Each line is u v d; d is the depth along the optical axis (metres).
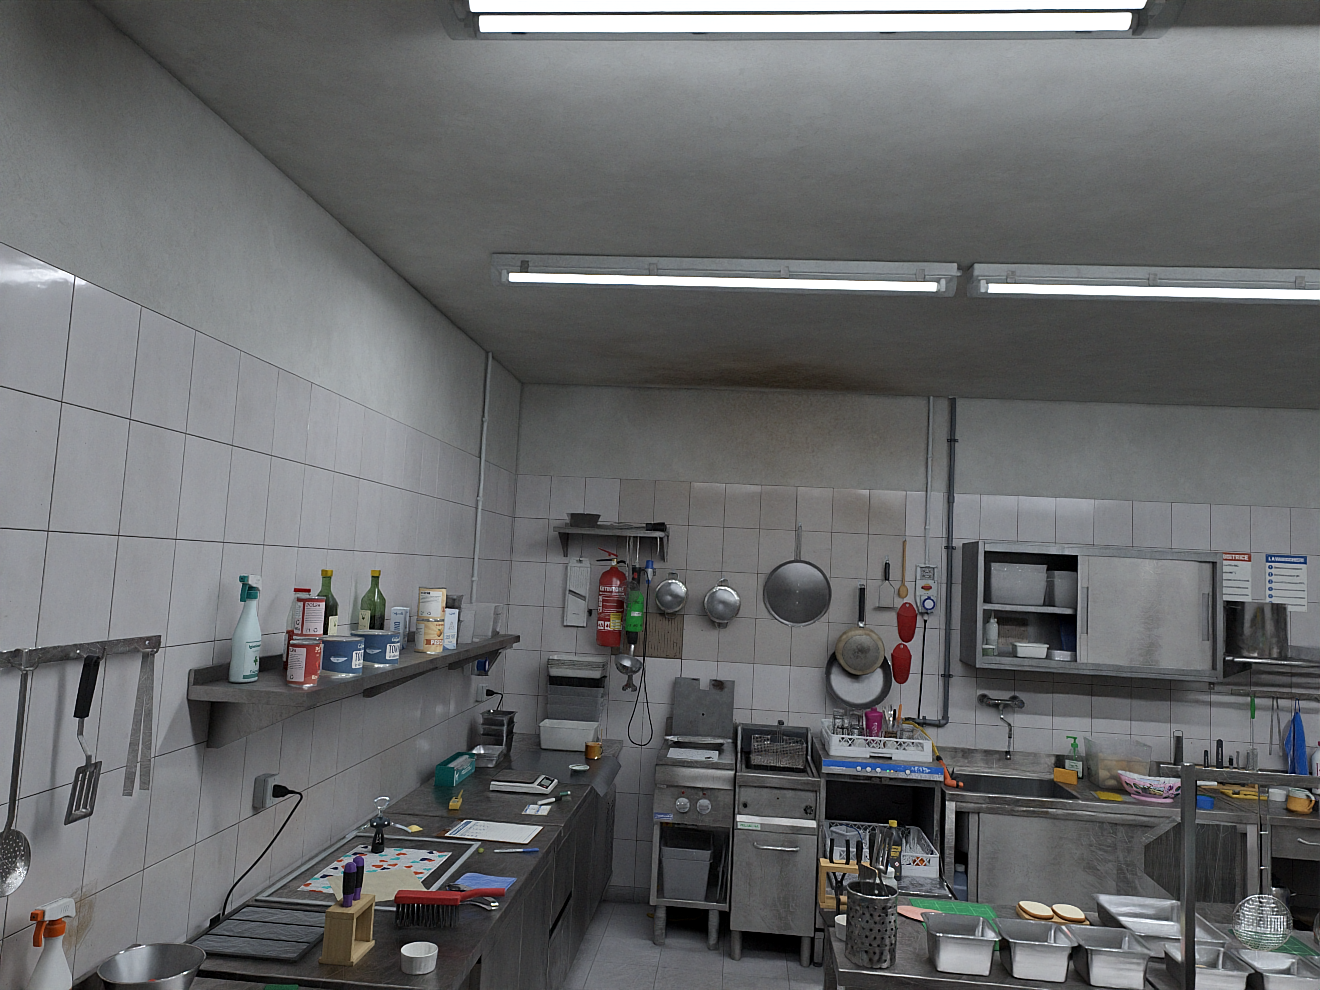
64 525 1.837
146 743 2.019
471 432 4.512
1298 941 2.686
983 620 5.105
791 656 5.191
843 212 2.689
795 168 2.417
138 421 2.048
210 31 1.924
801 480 5.270
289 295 2.683
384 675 2.739
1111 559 4.749
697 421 5.351
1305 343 3.801
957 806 4.389
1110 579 4.741
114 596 1.992
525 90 2.092
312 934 2.334
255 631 2.383
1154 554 4.725
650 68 1.973
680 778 4.539
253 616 2.386
